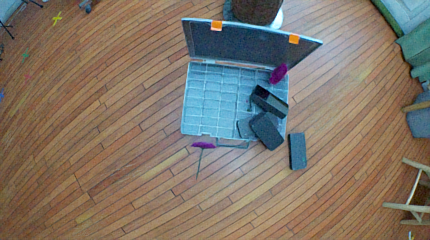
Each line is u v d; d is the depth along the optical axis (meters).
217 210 0.780
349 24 0.901
